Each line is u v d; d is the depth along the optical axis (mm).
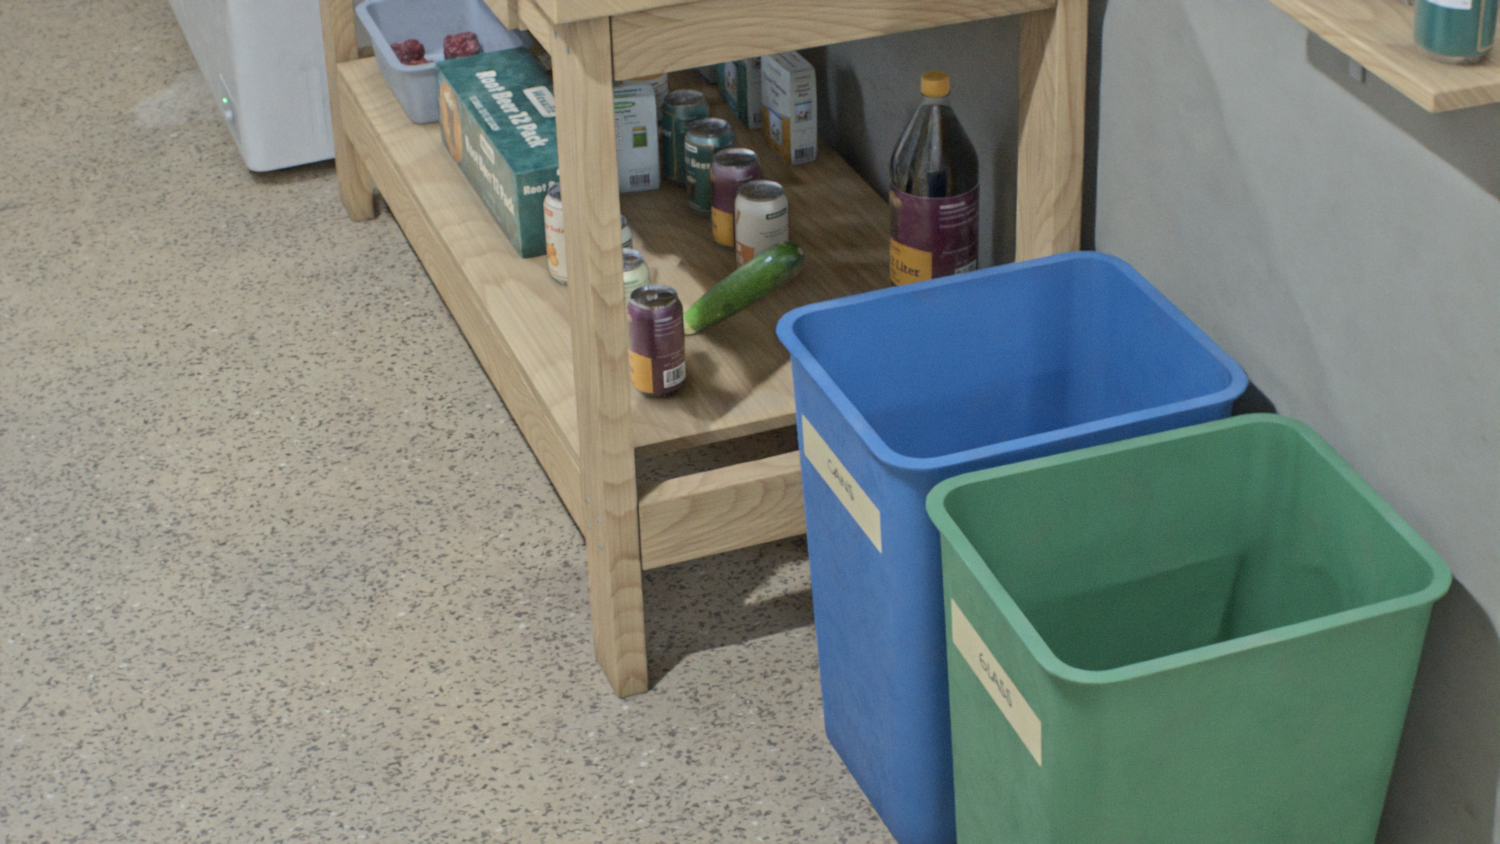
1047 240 2847
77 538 3260
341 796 2802
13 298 3838
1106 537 2437
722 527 2872
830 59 3549
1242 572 2511
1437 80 1899
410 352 3650
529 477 3356
